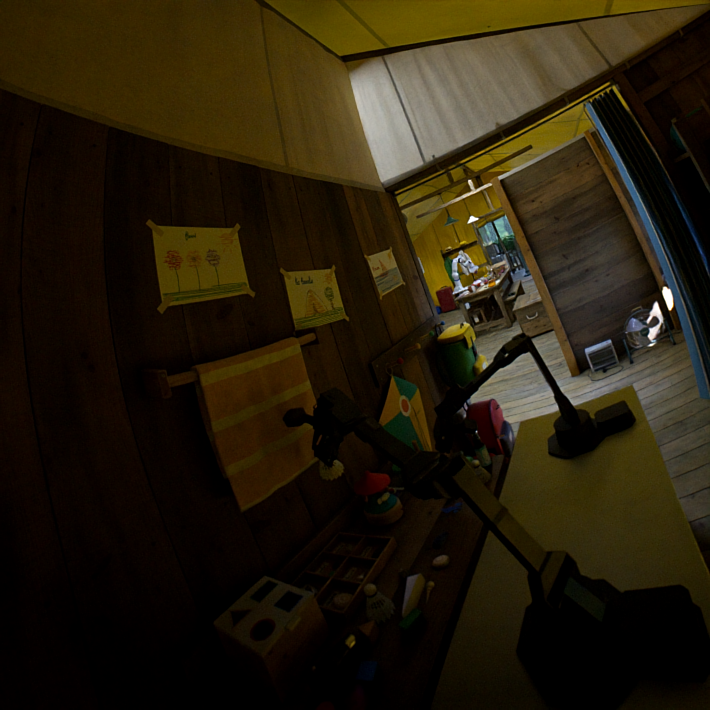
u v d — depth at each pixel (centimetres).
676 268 136.8
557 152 288.9
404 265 183.2
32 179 47.0
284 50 191.3
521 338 85.3
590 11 188.9
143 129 85.7
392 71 252.1
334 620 20.0
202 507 34.0
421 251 930.7
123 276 56.7
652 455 42.0
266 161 130.4
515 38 214.1
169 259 69.9
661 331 192.3
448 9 201.6
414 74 241.0
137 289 58.0
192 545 25.8
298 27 226.0
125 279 56.7
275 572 29.8
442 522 47.6
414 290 177.0
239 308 80.1
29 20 61.3
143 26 102.7
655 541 19.8
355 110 247.2
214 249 84.2
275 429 55.9
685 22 162.5
